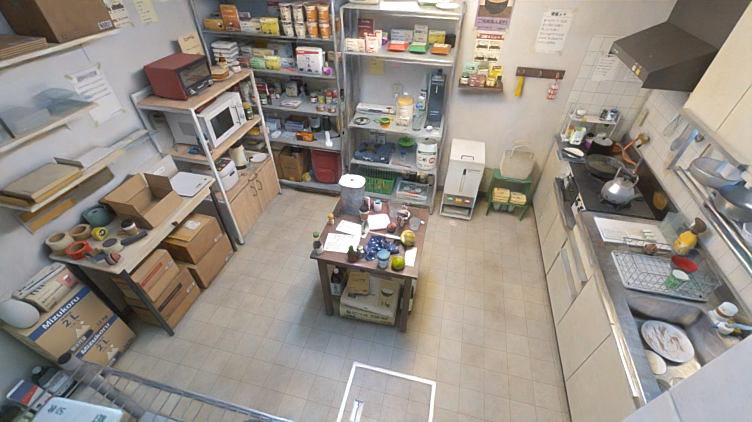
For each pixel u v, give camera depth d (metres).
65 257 1.864
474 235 3.104
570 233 2.267
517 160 2.991
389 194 3.355
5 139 1.497
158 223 2.031
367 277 2.318
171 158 2.407
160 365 2.177
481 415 1.968
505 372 2.157
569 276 2.175
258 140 3.420
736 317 1.545
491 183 3.293
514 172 3.077
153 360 2.201
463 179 2.956
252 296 2.582
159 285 2.199
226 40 3.017
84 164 1.868
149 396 2.034
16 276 1.753
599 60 2.501
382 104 3.149
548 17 2.408
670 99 2.305
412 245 2.059
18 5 1.488
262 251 2.936
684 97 2.168
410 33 2.616
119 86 2.127
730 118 1.363
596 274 1.816
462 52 2.694
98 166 1.867
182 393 0.641
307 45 2.960
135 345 2.278
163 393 2.048
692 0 1.744
